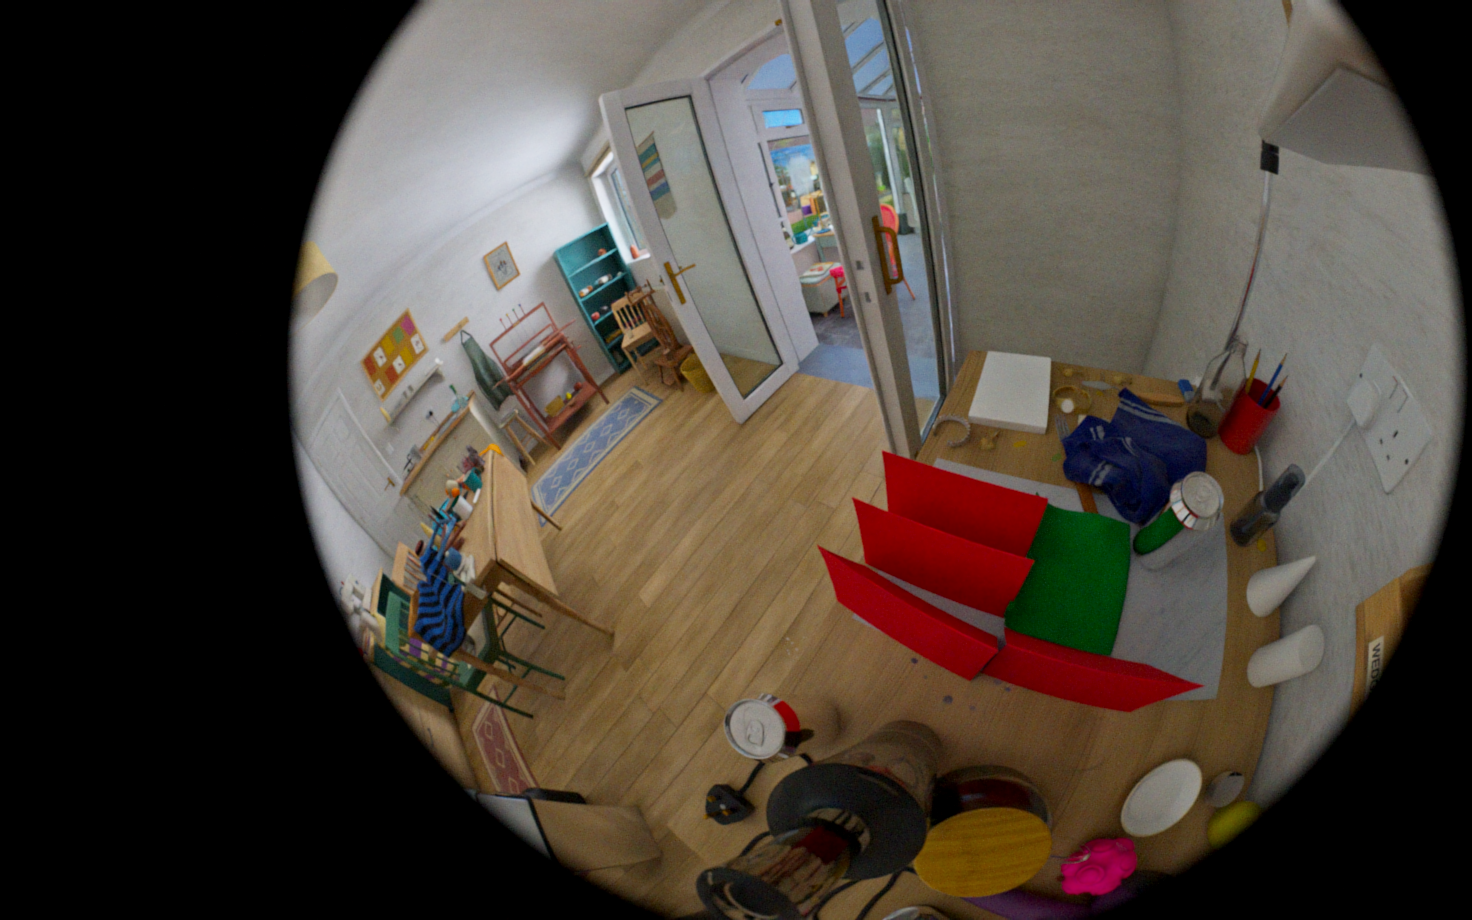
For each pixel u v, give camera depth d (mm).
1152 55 455
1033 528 284
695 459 1763
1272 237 268
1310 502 145
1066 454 406
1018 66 710
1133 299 998
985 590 270
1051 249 1068
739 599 1062
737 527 1355
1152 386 475
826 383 2125
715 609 1025
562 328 2194
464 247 1266
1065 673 158
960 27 689
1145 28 403
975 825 62
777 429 1858
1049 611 261
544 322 2253
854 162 664
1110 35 487
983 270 1261
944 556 277
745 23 892
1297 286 217
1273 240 266
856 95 617
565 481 1734
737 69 1216
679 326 2762
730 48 1005
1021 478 412
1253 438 279
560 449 2081
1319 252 152
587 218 2438
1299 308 216
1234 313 432
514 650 605
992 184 1029
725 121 1412
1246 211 338
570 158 1911
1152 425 399
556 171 1924
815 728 163
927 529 268
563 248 2211
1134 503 306
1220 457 321
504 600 850
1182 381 446
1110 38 494
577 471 1810
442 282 1117
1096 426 420
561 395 2513
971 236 1196
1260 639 109
